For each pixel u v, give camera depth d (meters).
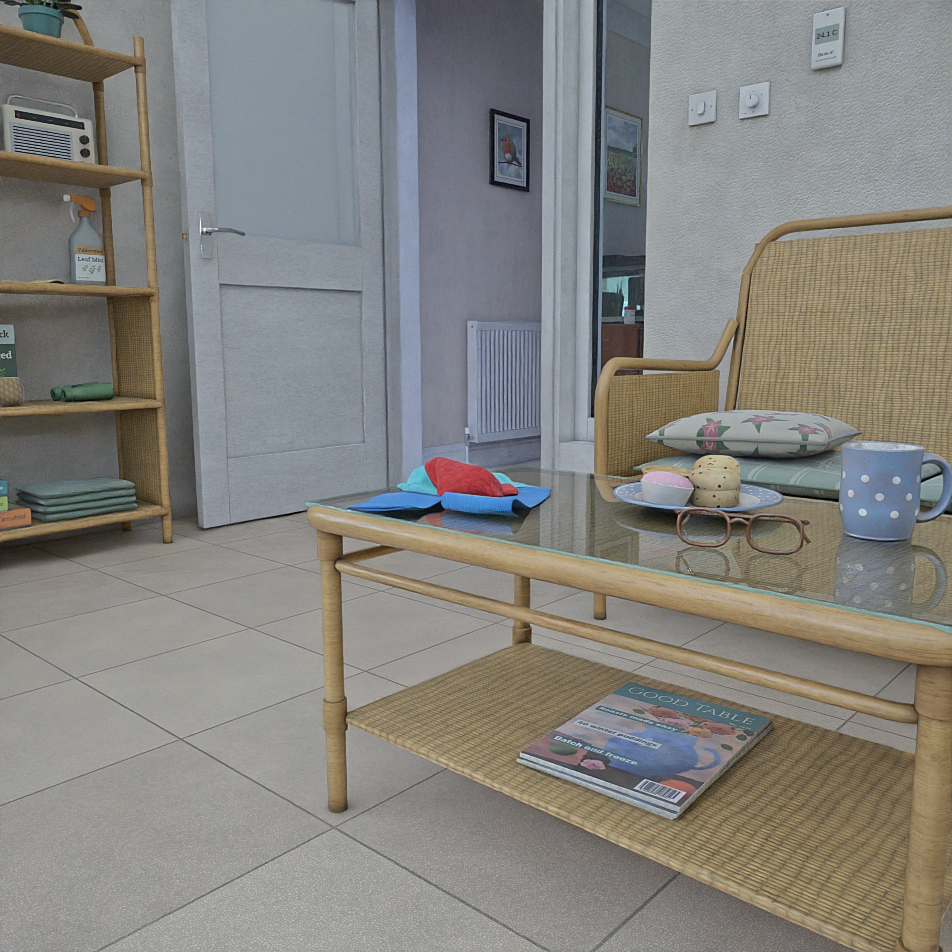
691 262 2.628
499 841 1.146
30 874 1.079
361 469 3.554
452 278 4.215
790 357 2.306
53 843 1.146
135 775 1.325
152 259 2.718
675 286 2.672
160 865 1.097
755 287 2.377
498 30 4.287
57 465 2.909
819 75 2.321
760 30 2.412
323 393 3.390
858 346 2.191
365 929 0.976
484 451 4.484
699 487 1.079
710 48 2.513
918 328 2.100
